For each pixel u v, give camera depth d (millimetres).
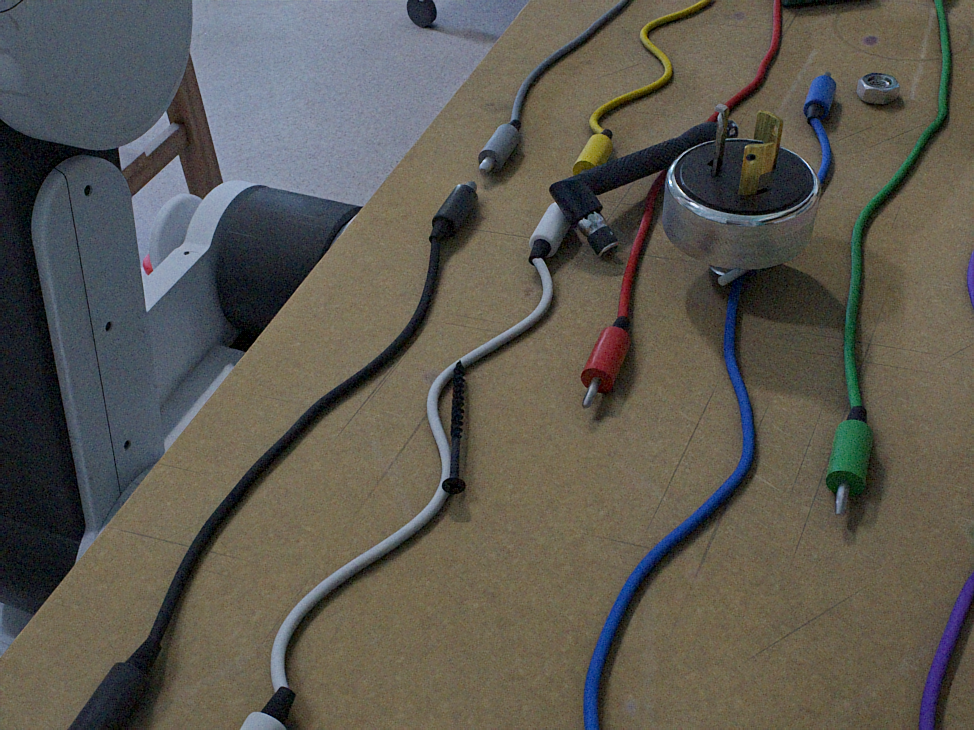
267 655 305
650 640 303
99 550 336
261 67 2264
